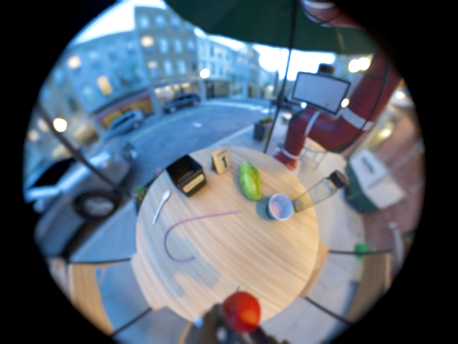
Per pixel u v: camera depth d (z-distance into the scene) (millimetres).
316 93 180
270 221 212
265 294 82
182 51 4619
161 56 3790
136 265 218
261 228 202
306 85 193
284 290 78
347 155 1371
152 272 107
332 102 144
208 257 157
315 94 186
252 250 165
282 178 310
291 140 387
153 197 266
